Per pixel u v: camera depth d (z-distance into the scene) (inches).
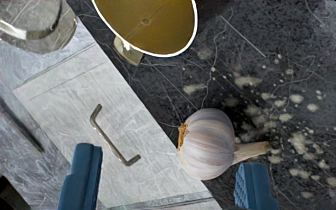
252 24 18.66
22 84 39.82
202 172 20.57
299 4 17.32
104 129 37.32
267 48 18.89
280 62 18.93
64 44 34.70
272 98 20.00
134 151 36.95
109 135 37.41
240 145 21.11
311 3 17.09
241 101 20.86
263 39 18.77
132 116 34.99
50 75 37.22
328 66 18.03
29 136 43.66
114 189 40.87
